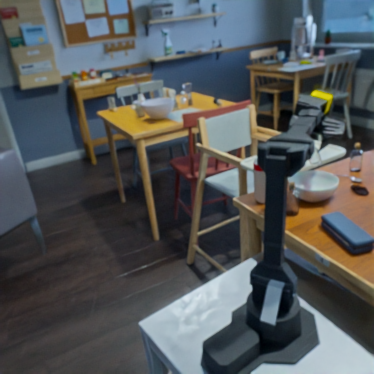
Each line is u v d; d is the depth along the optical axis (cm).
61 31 364.1
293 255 213.4
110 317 183.9
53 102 382.6
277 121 463.1
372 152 146.8
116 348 165.9
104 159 402.6
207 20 429.0
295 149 71.6
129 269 218.0
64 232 266.4
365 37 393.8
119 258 229.4
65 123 395.1
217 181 184.0
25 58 347.2
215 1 425.8
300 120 88.0
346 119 374.7
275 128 428.4
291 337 83.1
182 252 228.0
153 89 306.4
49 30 359.1
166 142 282.5
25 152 386.5
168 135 221.2
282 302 82.3
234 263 212.5
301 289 100.5
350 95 401.0
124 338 170.7
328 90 383.8
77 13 364.1
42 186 350.9
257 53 436.1
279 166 73.3
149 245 239.1
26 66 348.7
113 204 299.3
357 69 386.4
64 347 169.6
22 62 347.1
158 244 239.0
